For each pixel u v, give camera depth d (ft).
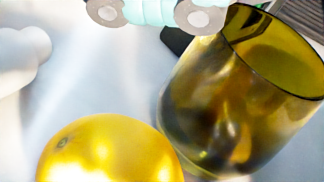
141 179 0.839
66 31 1.349
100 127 0.865
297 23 1.946
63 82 1.225
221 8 0.492
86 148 0.842
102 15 0.523
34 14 1.334
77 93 1.223
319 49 1.954
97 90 1.260
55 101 1.175
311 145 1.526
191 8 0.495
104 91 1.269
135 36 1.473
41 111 1.137
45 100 1.163
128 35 1.461
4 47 1.041
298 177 1.401
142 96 1.322
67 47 1.311
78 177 0.828
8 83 1.035
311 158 1.484
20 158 1.034
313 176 1.434
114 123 0.875
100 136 0.852
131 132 0.870
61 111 1.164
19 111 1.109
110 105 1.248
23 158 1.037
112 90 1.285
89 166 0.829
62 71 1.247
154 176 0.851
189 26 0.511
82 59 1.308
